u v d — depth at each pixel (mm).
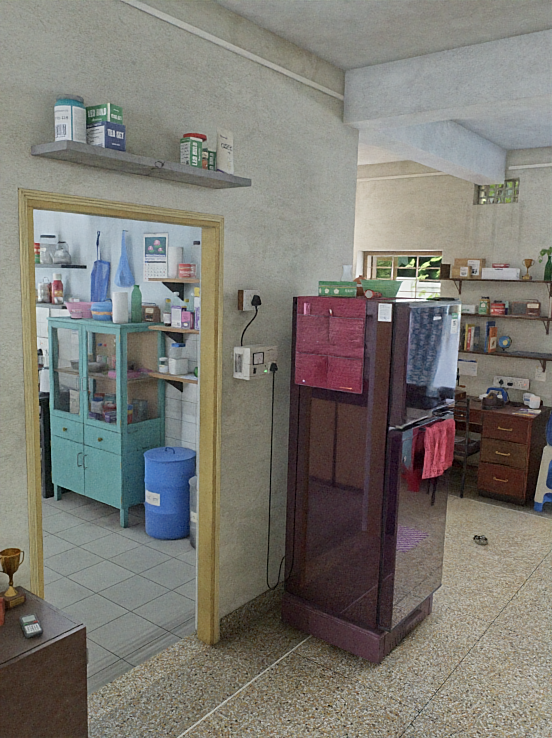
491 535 4529
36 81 2053
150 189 2477
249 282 3017
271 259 3132
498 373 5682
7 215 2026
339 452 2998
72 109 2043
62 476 4853
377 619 2969
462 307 5645
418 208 5993
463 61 3063
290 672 2901
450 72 3107
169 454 4323
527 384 5497
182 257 4319
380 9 2659
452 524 4713
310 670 2919
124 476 4424
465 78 3065
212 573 3041
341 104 3471
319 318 2956
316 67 3251
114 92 2295
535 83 2874
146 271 4650
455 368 3198
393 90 3299
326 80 3334
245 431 3120
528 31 2849
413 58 3215
